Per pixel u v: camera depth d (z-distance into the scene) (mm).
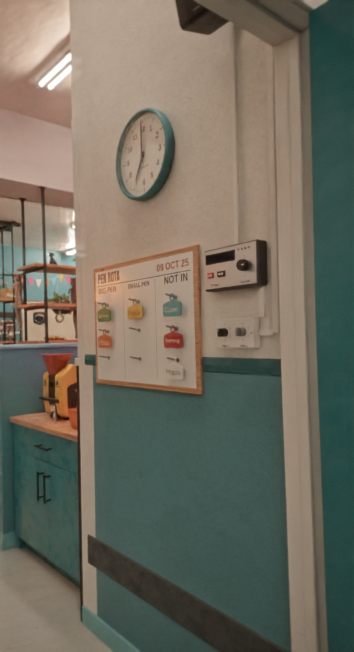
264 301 1370
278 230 1271
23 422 2832
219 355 1518
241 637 1455
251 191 1413
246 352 1432
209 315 1550
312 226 1185
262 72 1379
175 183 1674
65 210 7736
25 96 4124
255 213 1401
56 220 8369
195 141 1595
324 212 1106
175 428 1688
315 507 1188
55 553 2574
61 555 2522
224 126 1494
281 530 1344
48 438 2631
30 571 2698
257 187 1395
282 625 1346
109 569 2013
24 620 2233
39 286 10927
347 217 1065
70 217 8181
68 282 11382
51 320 11153
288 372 1243
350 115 1059
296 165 1206
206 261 1489
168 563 1725
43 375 2934
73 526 2421
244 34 1430
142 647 1850
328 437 1104
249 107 1417
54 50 3484
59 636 2106
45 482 2662
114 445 1988
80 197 2181
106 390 2033
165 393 1728
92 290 2113
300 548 1223
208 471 1563
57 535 2555
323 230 1108
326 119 1102
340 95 1076
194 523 1617
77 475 2387
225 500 1506
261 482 1395
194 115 1597
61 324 11310
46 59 3592
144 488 1831
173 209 1684
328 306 1100
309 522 1188
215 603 1546
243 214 1437
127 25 1883
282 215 1253
